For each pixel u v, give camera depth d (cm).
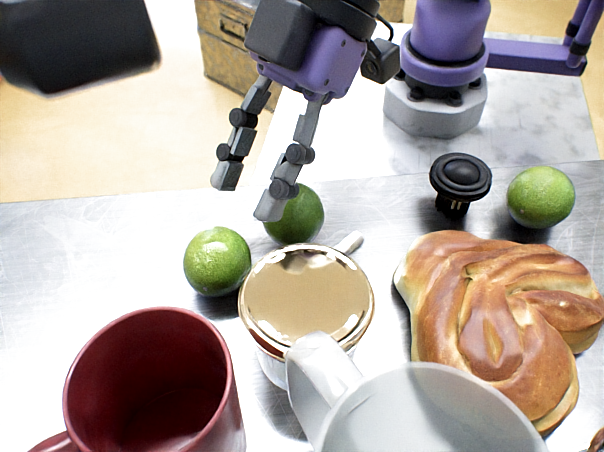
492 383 31.8
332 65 32.5
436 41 69.2
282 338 31.0
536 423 31.8
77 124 179.7
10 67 14.2
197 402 35.1
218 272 37.4
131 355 30.8
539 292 35.4
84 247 43.9
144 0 14.4
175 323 29.7
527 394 31.2
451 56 69.7
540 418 31.7
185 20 222.7
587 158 73.7
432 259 37.7
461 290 35.9
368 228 45.1
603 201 47.0
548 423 31.8
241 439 30.8
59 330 39.0
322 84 32.7
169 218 45.9
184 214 46.2
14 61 14.0
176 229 45.1
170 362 33.0
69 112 183.8
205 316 39.7
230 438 27.9
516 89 83.9
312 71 32.4
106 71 14.9
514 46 75.5
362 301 32.6
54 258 43.2
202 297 40.7
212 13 173.8
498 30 216.7
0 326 39.3
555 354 32.4
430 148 75.2
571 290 36.8
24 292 41.1
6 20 13.6
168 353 32.2
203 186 161.0
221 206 46.7
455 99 73.4
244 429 32.4
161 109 184.9
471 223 45.4
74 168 166.2
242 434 31.0
